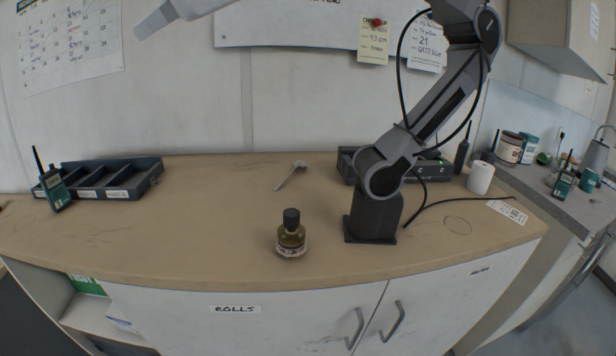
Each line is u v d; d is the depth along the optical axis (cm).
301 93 69.3
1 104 47.8
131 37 53.2
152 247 34.2
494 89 72.9
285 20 56.3
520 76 71.1
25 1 33.3
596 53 37.0
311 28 58.1
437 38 61.2
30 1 34.3
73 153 66.4
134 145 69.6
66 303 48.5
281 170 63.6
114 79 58.1
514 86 73.2
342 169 59.1
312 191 53.8
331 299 34.8
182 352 42.5
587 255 50.2
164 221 40.9
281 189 54.2
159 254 33.1
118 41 52.6
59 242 30.5
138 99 62.8
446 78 29.2
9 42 38.1
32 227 31.9
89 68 54.1
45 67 48.8
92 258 29.3
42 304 38.0
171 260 32.3
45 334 42.4
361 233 38.2
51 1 38.2
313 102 71.0
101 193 44.5
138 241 35.0
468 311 50.2
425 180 58.2
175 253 33.8
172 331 37.1
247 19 55.0
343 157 58.2
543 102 77.3
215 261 33.2
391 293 36.6
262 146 75.9
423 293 38.8
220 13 53.1
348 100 71.8
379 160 32.4
